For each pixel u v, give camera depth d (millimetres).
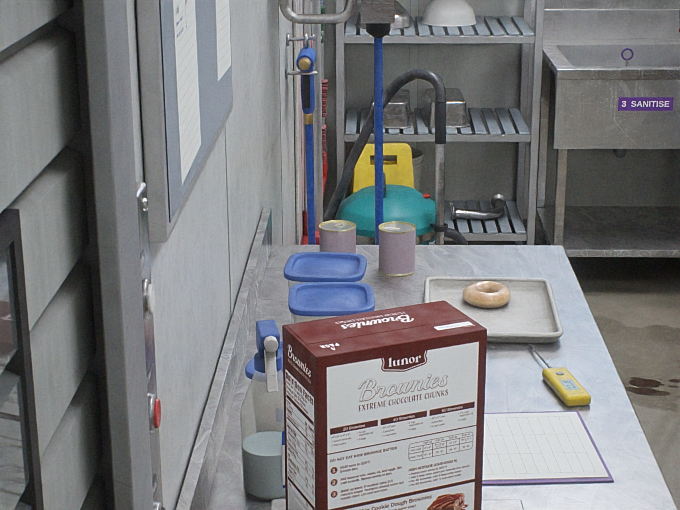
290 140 3771
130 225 841
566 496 1783
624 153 5350
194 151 1581
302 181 4176
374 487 1417
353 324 1430
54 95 757
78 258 820
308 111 3645
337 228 2654
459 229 5280
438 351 1400
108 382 830
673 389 4329
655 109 4888
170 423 1566
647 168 5690
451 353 1407
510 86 5596
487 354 2258
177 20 1441
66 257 788
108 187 791
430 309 1473
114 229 799
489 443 1925
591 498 1777
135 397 861
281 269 2692
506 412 2030
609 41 5441
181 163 1475
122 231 815
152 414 972
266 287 2588
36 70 717
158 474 1035
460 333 1405
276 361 1734
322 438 1374
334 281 2230
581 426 1978
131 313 846
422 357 1394
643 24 5480
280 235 3385
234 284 2277
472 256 2766
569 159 5687
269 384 1704
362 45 5559
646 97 4875
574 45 5367
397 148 4972
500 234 5260
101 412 898
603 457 1891
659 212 5566
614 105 4889
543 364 2216
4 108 655
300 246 2837
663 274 5424
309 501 1420
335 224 2680
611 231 5313
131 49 1307
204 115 1685
